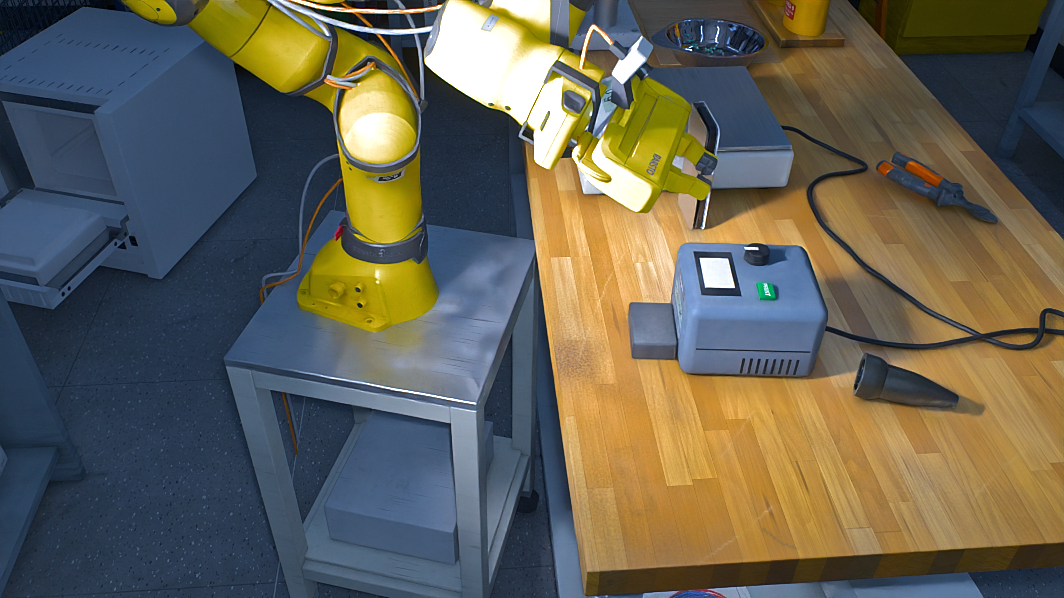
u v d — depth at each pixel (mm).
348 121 1148
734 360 1058
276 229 2849
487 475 1827
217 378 2338
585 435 1008
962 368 1100
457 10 887
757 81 1688
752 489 953
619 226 1320
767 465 978
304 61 1130
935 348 1127
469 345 1368
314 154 3203
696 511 930
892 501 944
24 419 1941
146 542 1952
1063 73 3761
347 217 1329
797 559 889
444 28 884
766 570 897
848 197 1388
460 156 3207
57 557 1920
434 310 1430
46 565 1904
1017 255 1279
